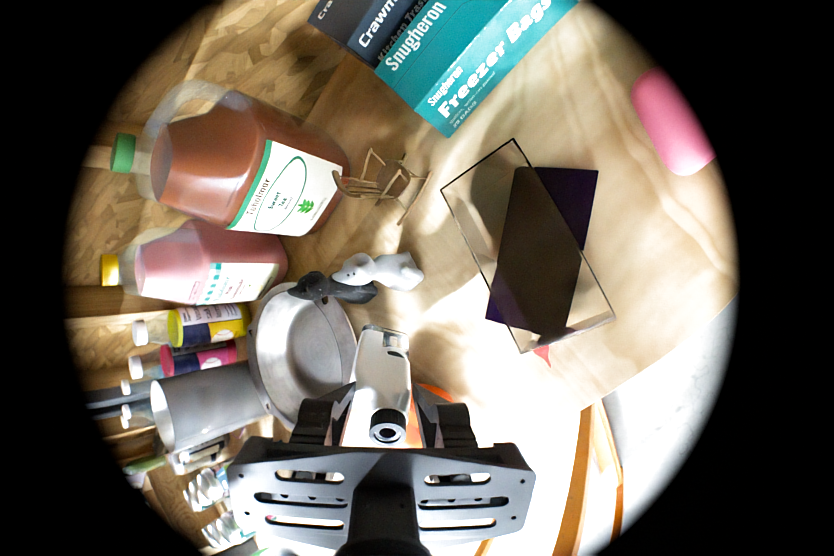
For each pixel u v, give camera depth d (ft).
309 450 0.468
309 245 1.540
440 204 1.106
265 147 0.980
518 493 0.440
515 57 0.892
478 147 1.016
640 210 0.755
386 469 0.421
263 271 1.507
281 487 0.419
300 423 0.533
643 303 0.758
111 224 1.646
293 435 0.501
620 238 0.787
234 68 1.446
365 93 1.300
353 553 0.309
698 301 0.677
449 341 1.101
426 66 0.846
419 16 0.851
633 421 3.315
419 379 1.181
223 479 1.453
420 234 1.159
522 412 0.955
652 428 3.180
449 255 1.092
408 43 0.878
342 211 1.397
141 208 1.715
